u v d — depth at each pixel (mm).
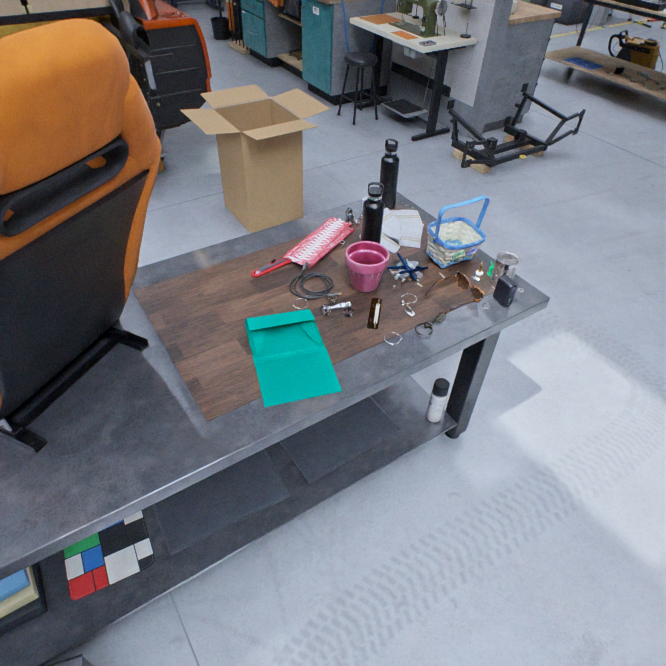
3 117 661
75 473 1194
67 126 765
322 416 1371
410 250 1895
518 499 2027
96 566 1653
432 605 1733
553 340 2695
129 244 1212
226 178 3345
